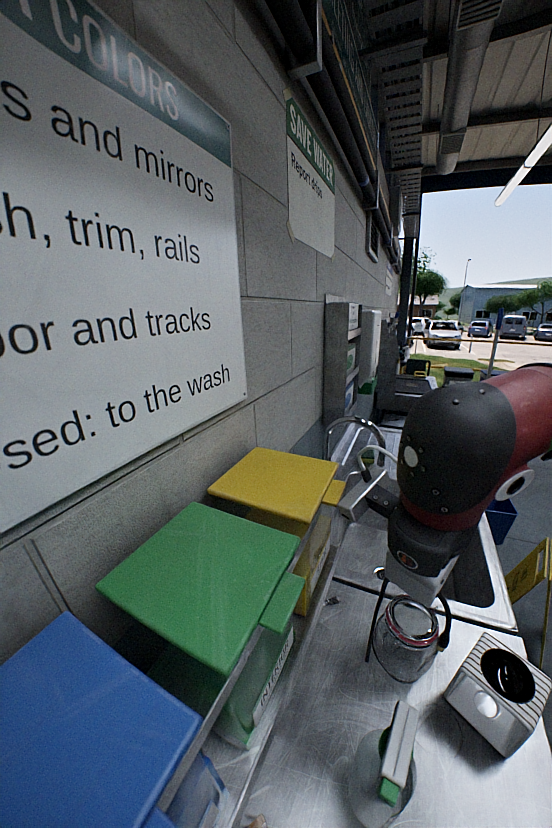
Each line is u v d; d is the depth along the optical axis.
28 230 0.184
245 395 0.508
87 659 0.191
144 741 0.147
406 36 0.872
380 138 2.481
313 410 0.930
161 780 0.131
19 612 0.209
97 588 0.254
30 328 0.197
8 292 0.180
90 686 0.174
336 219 0.921
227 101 0.361
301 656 0.366
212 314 0.396
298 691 0.467
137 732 0.151
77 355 0.234
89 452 0.255
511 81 2.427
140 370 0.298
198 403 0.393
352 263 1.216
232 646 0.207
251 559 0.290
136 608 0.235
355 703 0.444
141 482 0.326
